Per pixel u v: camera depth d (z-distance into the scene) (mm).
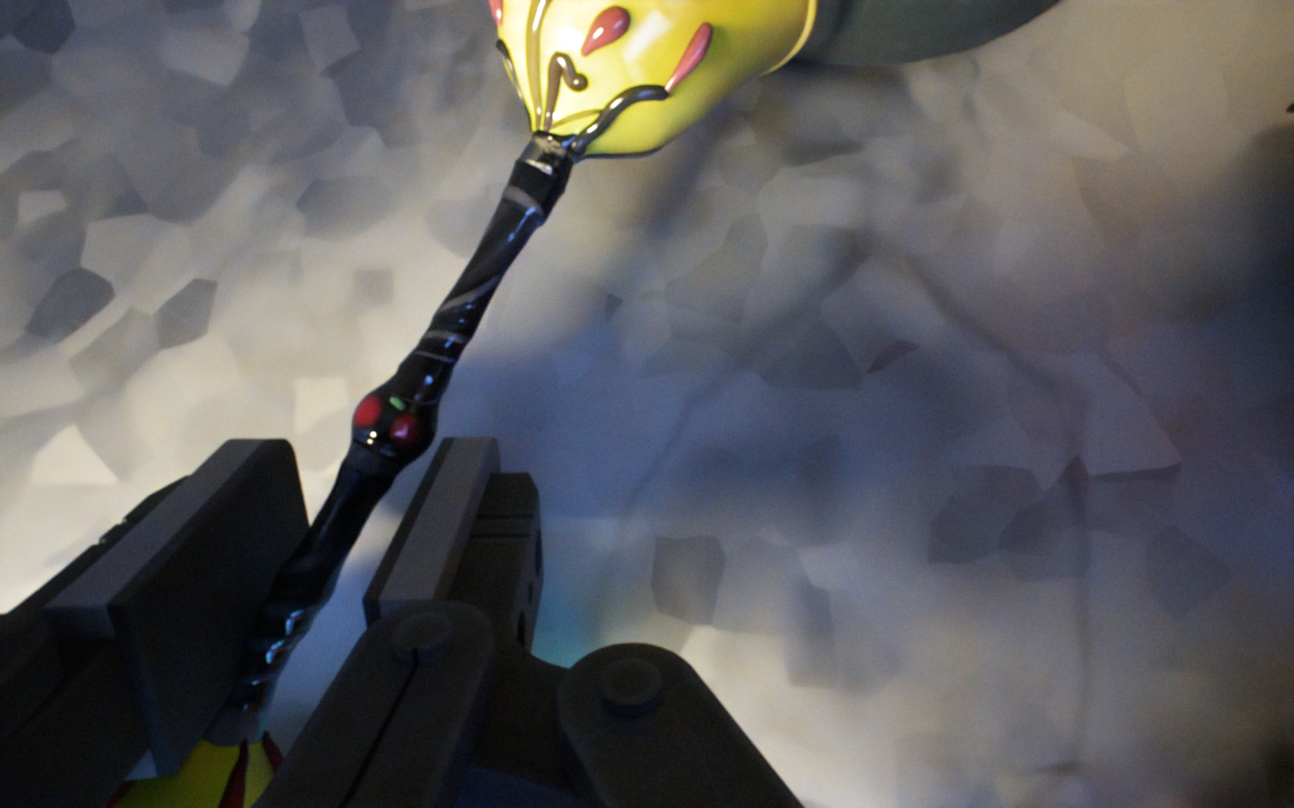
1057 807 112
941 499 123
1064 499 122
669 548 124
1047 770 113
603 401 130
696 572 123
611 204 139
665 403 130
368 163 144
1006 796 113
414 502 91
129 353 137
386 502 128
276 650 97
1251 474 122
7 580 129
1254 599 118
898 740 115
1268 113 136
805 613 120
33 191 146
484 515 96
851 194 137
